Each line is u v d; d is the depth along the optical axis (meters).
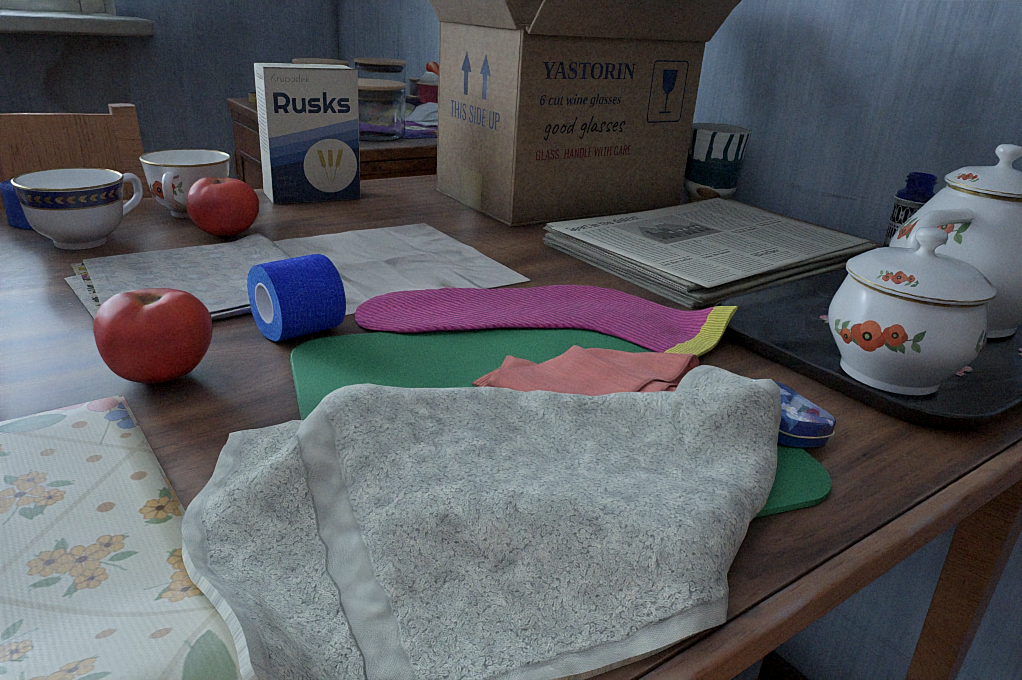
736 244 0.740
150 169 0.738
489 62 0.797
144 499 0.346
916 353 0.466
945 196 0.598
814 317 0.618
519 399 0.408
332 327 0.531
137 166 0.845
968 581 0.761
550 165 0.818
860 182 0.899
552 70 0.773
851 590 0.346
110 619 0.277
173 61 1.816
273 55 1.947
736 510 0.333
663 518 0.319
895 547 0.360
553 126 0.801
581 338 0.545
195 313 0.437
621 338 0.550
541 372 0.463
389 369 0.481
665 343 0.537
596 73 0.805
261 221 0.781
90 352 0.486
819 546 0.352
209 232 0.706
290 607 0.287
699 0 0.795
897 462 0.424
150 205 0.810
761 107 0.991
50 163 0.814
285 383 0.464
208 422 0.417
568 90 0.794
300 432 0.351
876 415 0.475
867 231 0.904
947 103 0.802
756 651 0.305
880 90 0.858
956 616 0.781
